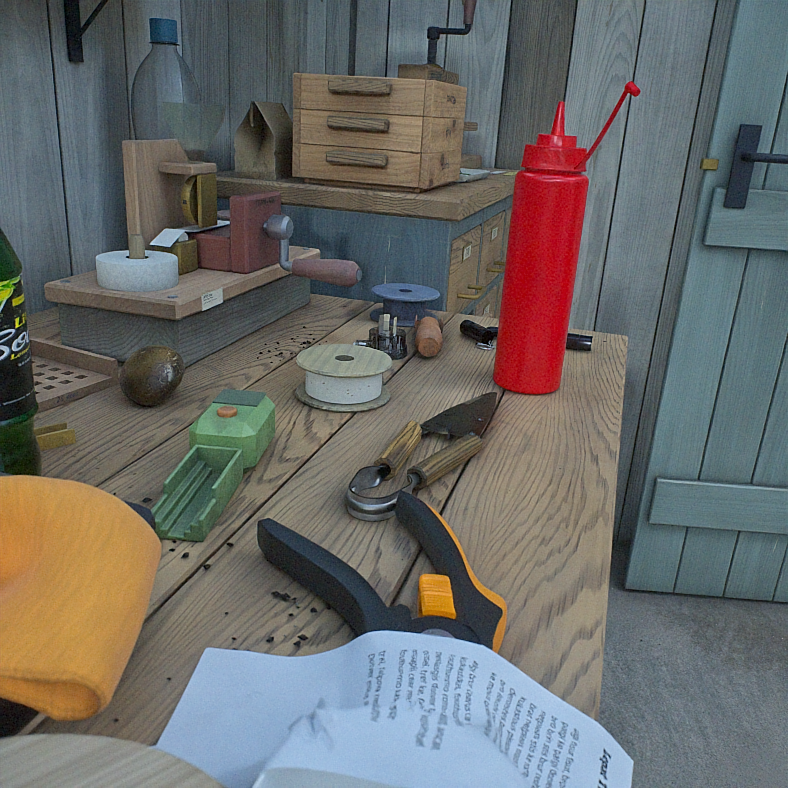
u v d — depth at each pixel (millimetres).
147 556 298
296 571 412
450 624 358
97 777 178
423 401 697
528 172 671
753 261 1491
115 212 1040
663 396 1598
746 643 1625
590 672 365
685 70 1586
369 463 568
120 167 1035
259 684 342
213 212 837
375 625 353
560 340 717
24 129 864
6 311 424
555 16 1627
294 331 885
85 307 735
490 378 770
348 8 1698
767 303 1518
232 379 720
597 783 305
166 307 696
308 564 403
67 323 748
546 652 377
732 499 1652
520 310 704
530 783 298
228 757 304
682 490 1651
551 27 1636
